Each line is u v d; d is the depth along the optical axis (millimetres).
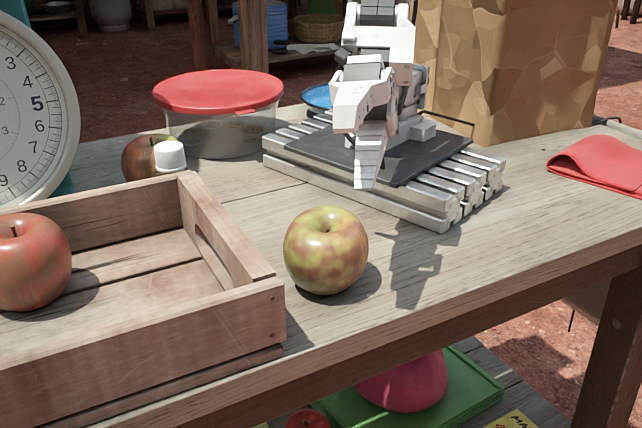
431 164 652
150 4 4625
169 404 418
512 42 757
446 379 996
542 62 795
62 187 632
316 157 670
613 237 609
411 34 486
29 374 362
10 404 364
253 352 444
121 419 404
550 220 636
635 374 859
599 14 794
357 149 479
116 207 559
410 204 632
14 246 449
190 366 418
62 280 481
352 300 517
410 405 953
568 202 672
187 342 407
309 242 486
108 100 3232
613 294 822
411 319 507
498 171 672
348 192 675
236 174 737
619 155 756
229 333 421
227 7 4982
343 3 4287
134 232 579
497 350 1515
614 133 852
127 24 4693
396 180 616
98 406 399
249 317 424
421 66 697
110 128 2867
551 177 728
